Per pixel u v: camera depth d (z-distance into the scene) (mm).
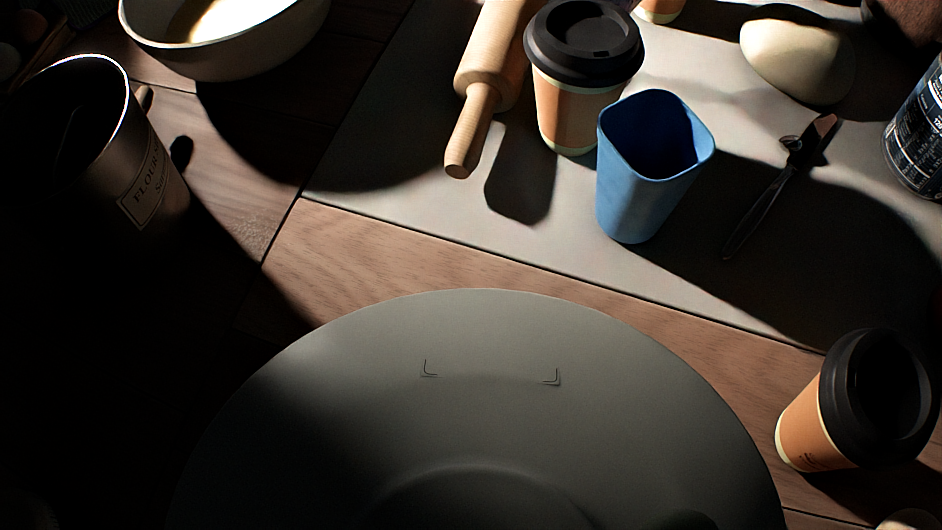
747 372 403
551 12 401
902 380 285
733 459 228
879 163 477
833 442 282
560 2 404
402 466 219
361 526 201
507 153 489
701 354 410
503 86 470
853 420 270
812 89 486
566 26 403
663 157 424
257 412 243
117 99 417
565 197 469
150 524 368
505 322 257
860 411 270
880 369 288
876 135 491
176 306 440
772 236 449
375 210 470
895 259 435
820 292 426
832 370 293
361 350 252
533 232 457
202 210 476
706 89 515
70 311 440
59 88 395
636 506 211
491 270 444
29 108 387
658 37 544
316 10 471
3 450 389
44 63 556
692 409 237
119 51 571
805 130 490
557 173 479
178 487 234
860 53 539
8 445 391
